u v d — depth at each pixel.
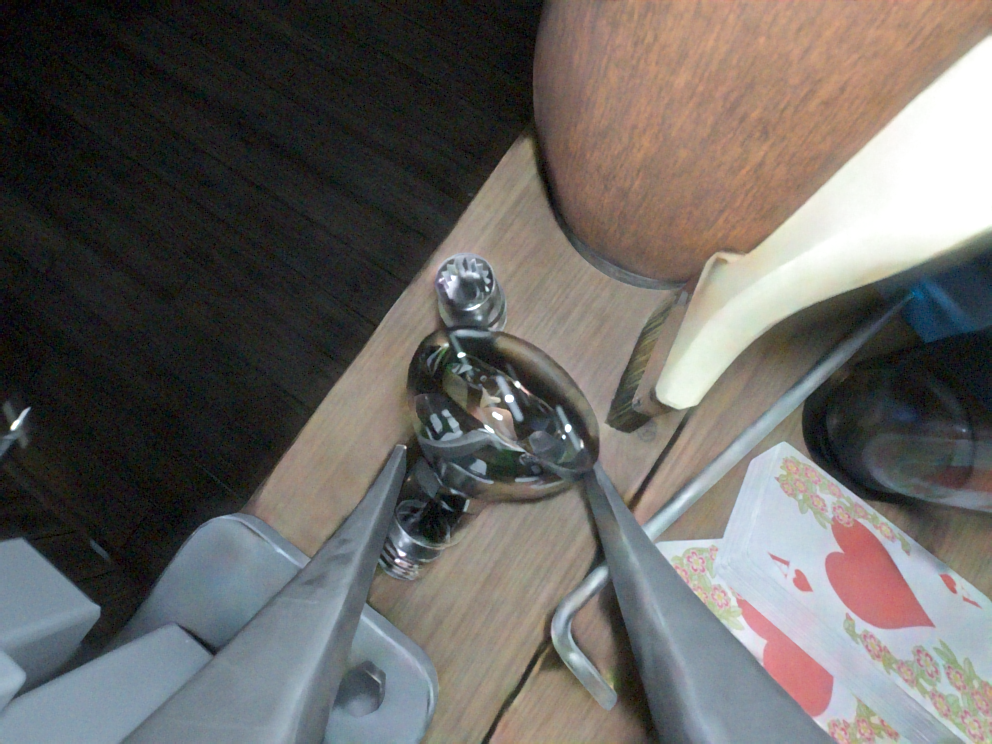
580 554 0.191
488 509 0.197
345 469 0.203
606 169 0.130
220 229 1.245
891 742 0.131
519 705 0.182
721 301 0.104
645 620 0.108
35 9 1.429
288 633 0.095
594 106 0.117
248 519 0.192
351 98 1.299
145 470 1.129
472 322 0.181
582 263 0.215
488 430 0.127
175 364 1.178
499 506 0.197
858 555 0.150
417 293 0.217
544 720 0.180
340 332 1.169
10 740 0.114
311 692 0.086
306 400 1.139
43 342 1.212
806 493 0.161
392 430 0.205
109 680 0.142
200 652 0.173
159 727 0.077
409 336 0.213
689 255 0.148
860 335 0.171
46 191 1.281
